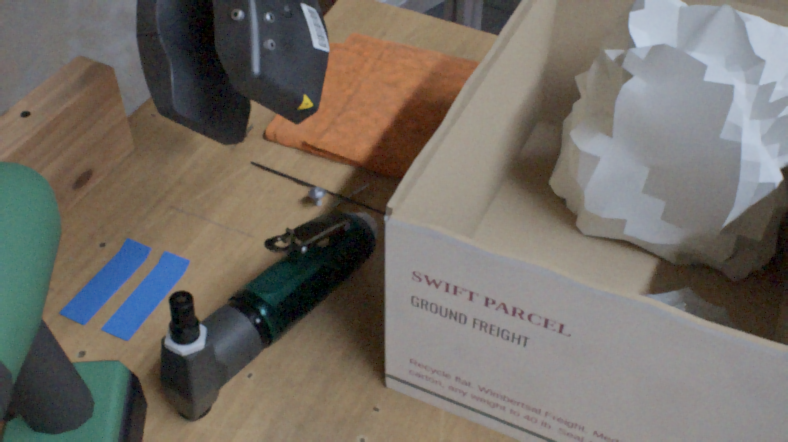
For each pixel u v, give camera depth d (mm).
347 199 746
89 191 757
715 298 676
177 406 599
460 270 507
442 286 524
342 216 661
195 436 599
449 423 606
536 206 743
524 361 537
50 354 471
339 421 607
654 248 693
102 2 1117
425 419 608
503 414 584
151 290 683
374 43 901
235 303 610
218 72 542
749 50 584
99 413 540
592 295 474
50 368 478
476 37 915
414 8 1177
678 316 456
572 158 679
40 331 456
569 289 478
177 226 732
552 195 751
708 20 599
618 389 516
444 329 551
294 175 774
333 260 653
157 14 507
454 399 598
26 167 467
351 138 785
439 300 534
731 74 590
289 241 622
